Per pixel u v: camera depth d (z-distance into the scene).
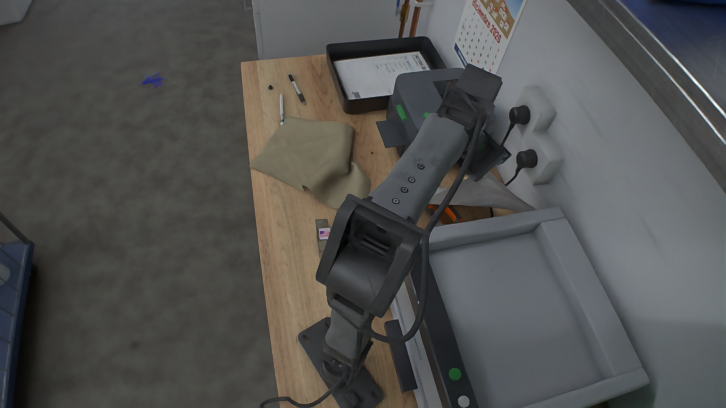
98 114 2.067
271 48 1.588
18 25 2.462
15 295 1.342
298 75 1.229
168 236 1.720
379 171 1.052
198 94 2.203
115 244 1.675
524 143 0.898
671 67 0.265
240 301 1.597
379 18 1.589
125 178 1.862
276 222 0.944
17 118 2.010
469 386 0.600
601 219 0.752
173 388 1.394
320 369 0.763
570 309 0.719
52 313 1.484
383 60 1.278
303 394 0.747
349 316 0.515
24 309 1.477
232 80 2.285
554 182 0.875
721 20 0.308
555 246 0.751
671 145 0.583
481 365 0.653
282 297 0.848
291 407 0.733
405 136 1.024
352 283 0.452
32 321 1.456
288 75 1.214
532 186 0.956
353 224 0.444
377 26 1.618
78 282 1.566
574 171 0.808
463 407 0.582
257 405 1.395
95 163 1.893
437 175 0.478
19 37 2.391
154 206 1.794
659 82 0.277
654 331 0.655
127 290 1.572
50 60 2.280
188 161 1.947
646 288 0.664
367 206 0.424
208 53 2.402
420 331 0.672
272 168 1.026
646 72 0.286
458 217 0.963
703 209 0.544
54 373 1.366
